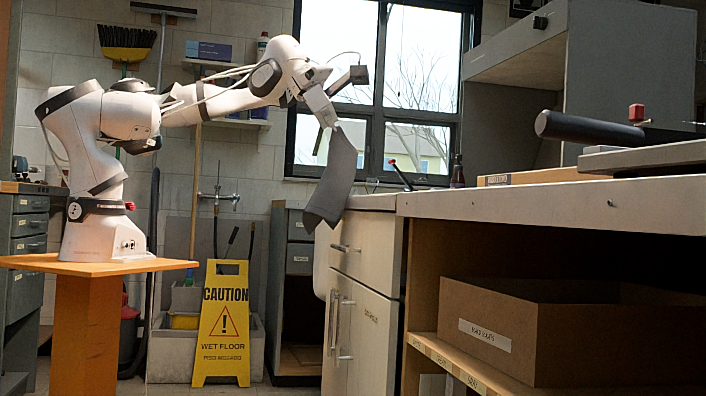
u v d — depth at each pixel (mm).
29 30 3202
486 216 750
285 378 2871
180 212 3364
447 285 1024
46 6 3222
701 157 441
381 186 3605
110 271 1180
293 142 3523
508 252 1130
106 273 1171
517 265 1133
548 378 768
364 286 1349
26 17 3200
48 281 3208
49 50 3223
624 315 801
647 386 801
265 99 1621
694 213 425
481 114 1835
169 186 3353
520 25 1485
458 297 981
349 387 1423
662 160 480
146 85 1671
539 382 765
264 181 3471
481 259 1117
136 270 1248
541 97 1881
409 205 1048
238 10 3450
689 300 997
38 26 3212
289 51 1571
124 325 2941
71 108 1292
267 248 3470
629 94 1317
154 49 3344
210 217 3400
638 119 695
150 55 3338
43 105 1281
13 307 2206
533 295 1101
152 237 2852
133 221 3308
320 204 1499
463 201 822
